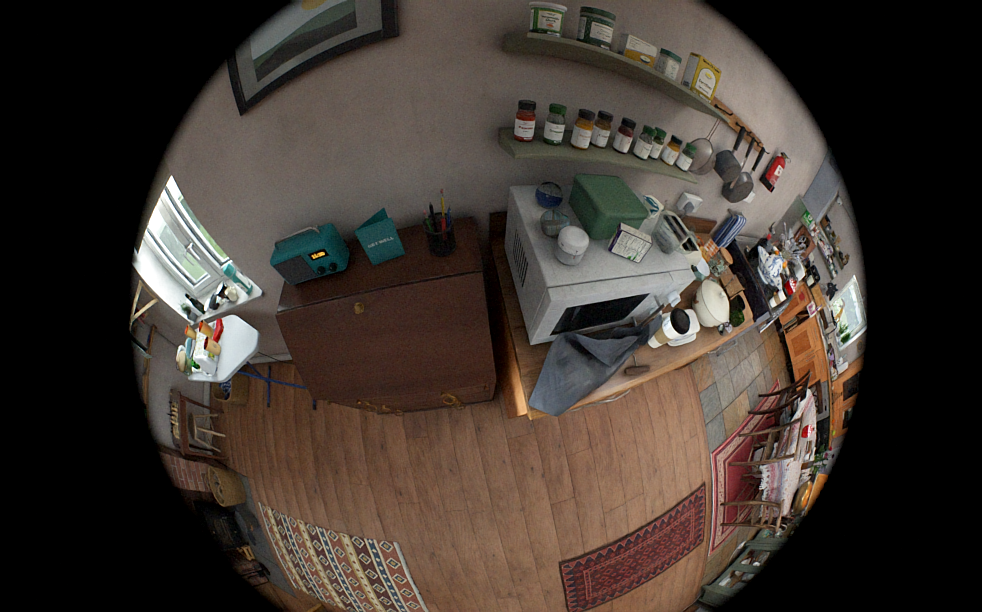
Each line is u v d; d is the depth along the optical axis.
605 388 0.638
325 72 0.218
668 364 0.670
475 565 0.919
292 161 0.380
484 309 0.676
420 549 0.952
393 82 0.320
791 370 1.470
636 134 0.523
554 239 0.517
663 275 0.497
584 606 0.638
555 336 0.652
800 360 1.192
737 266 1.056
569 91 0.409
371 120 0.391
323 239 0.506
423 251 0.678
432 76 0.335
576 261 0.475
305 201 0.511
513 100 0.430
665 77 0.224
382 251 0.624
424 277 0.638
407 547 0.946
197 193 0.200
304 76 0.195
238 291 0.737
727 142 0.456
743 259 0.987
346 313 0.607
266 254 0.599
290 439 1.179
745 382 1.482
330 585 0.531
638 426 1.389
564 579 0.834
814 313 0.926
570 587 0.783
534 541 1.028
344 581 0.620
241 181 0.317
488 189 0.685
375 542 0.920
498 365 1.314
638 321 0.739
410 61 0.284
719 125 0.399
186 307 0.513
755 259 0.984
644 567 0.779
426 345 0.685
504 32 0.253
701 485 1.082
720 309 0.635
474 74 0.352
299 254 0.501
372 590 0.642
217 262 0.644
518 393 0.755
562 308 0.494
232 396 1.020
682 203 0.777
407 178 0.582
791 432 0.541
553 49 0.246
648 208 0.560
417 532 1.020
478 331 0.697
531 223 0.536
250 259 0.573
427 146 0.509
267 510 0.762
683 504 1.032
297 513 0.874
